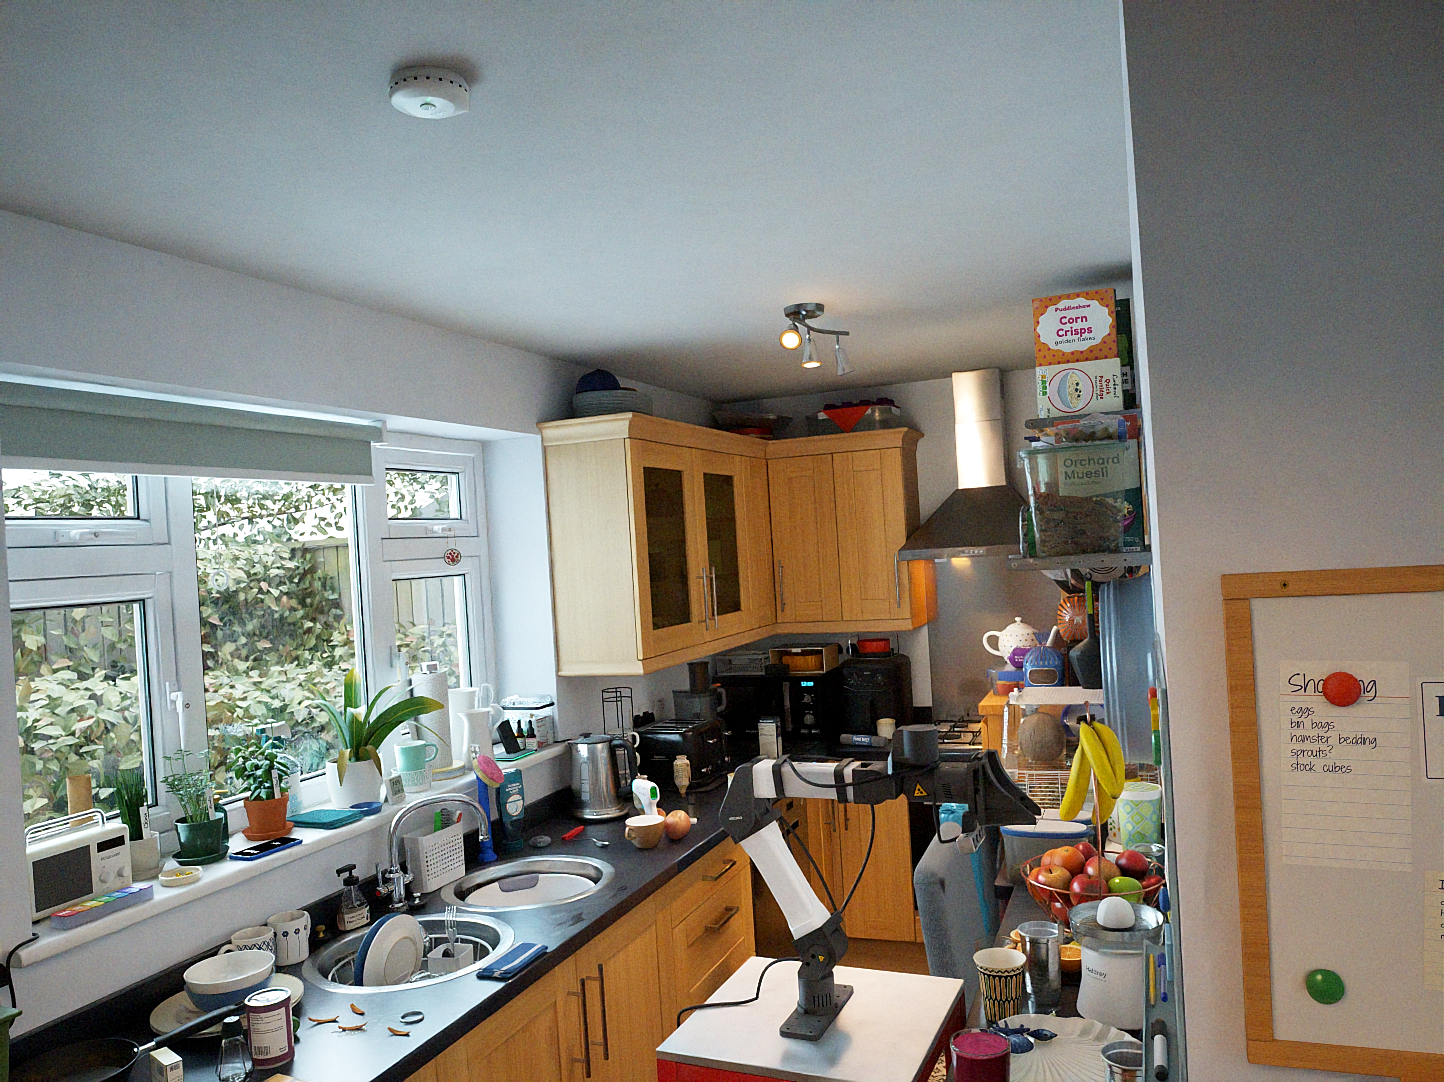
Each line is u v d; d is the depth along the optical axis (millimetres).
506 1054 2092
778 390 4658
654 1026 2697
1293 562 920
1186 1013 960
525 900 2864
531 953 2194
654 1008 2703
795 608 4542
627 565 3382
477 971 2141
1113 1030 1680
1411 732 881
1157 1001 1298
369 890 2572
